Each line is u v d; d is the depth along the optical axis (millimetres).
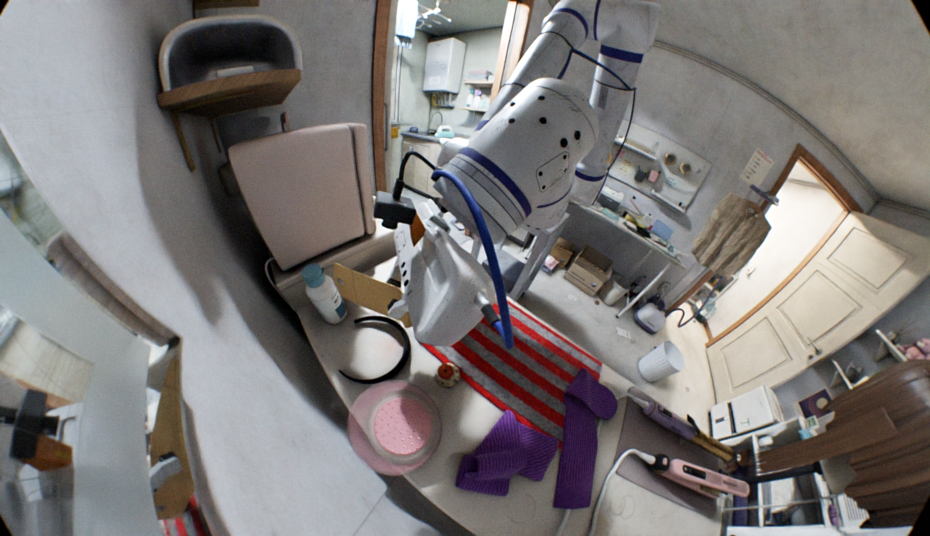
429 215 216
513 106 134
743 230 522
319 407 229
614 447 196
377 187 764
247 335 156
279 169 207
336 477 118
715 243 716
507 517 131
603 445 202
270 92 165
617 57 228
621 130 1103
